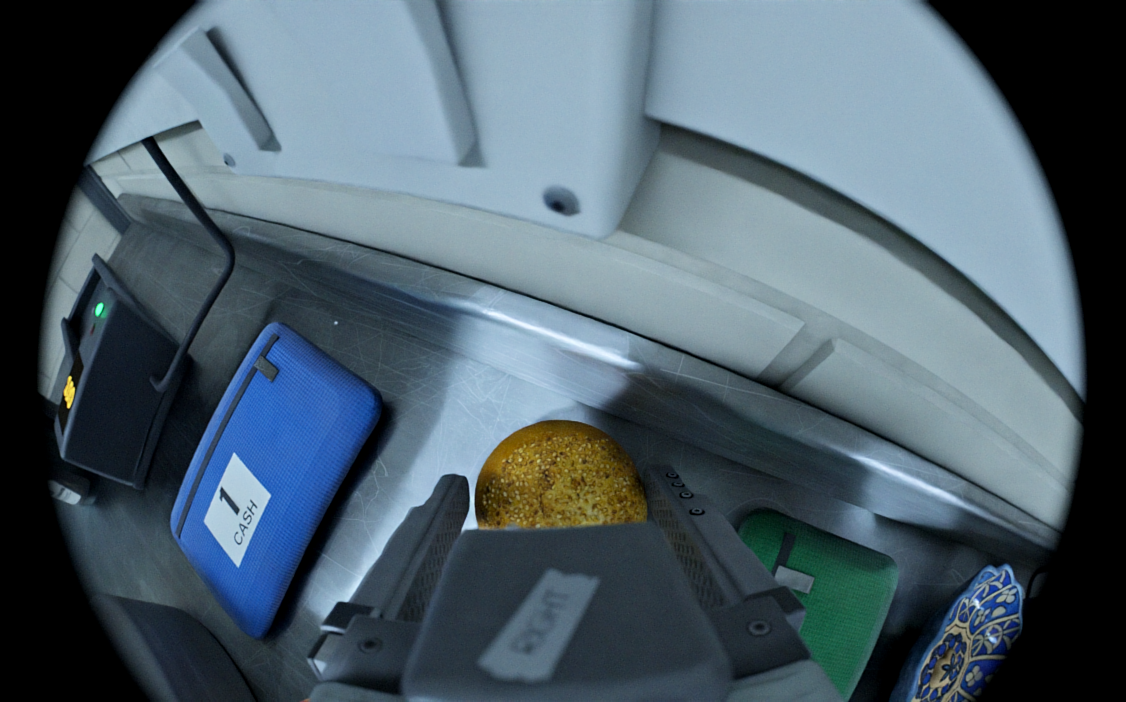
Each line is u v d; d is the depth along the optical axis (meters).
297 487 0.170
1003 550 0.129
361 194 0.142
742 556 0.097
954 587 0.147
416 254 0.170
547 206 0.060
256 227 0.188
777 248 0.090
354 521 0.185
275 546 0.159
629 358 0.148
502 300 0.158
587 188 0.055
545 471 0.160
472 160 0.057
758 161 0.071
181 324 0.240
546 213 0.063
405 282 0.165
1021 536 0.104
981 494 0.116
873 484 0.141
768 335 0.123
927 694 0.112
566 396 0.201
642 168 0.067
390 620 0.064
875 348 0.104
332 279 0.189
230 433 0.181
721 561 0.096
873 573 0.144
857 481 0.146
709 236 0.098
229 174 0.164
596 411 0.204
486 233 0.138
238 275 0.252
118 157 0.182
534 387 0.209
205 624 0.154
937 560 0.157
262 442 0.179
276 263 0.205
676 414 0.165
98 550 0.159
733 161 0.075
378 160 0.064
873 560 0.148
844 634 0.134
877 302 0.085
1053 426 0.062
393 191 0.073
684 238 0.103
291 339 0.204
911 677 0.104
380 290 0.175
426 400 0.208
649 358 0.147
